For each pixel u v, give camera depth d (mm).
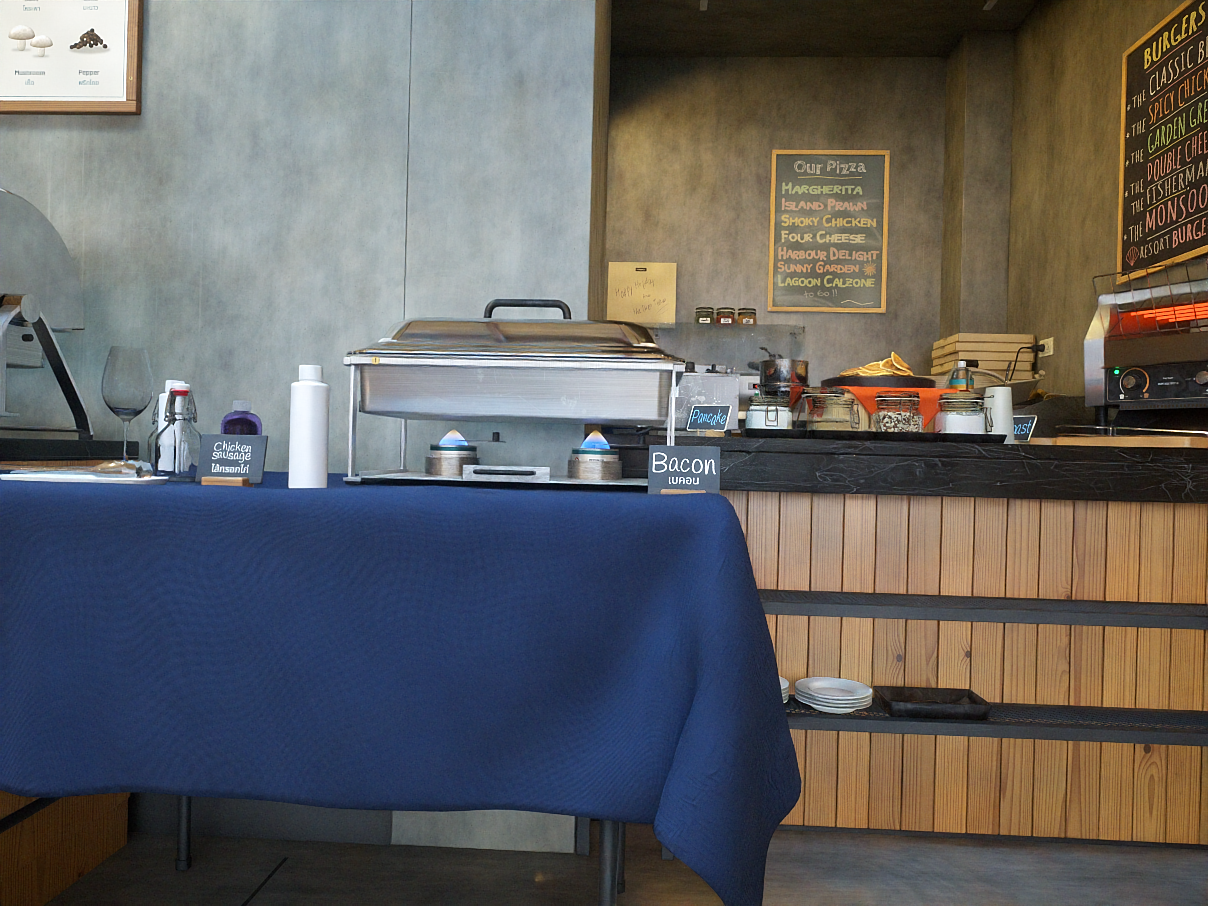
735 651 982
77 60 1904
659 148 4459
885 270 4381
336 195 1882
